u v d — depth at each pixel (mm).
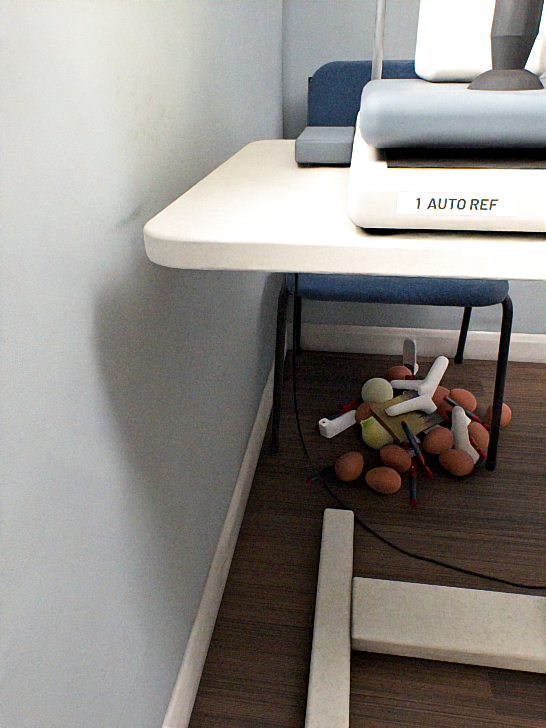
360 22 1395
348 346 1814
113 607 545
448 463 1266
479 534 1129
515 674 874
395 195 366
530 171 358
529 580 1029
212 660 902
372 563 1069
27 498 384
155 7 565
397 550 1096
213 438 924
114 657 554
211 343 874
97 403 484
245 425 1217
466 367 1726
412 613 915
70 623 457
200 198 502
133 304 552
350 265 388
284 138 1551
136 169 540
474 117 363
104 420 500
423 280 1135
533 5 360
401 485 1260
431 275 383
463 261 375
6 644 369
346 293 1154
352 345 1811
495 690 853
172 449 705
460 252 373
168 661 740
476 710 828
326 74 1359
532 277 374
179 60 647
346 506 1204
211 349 876
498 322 1715
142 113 547
